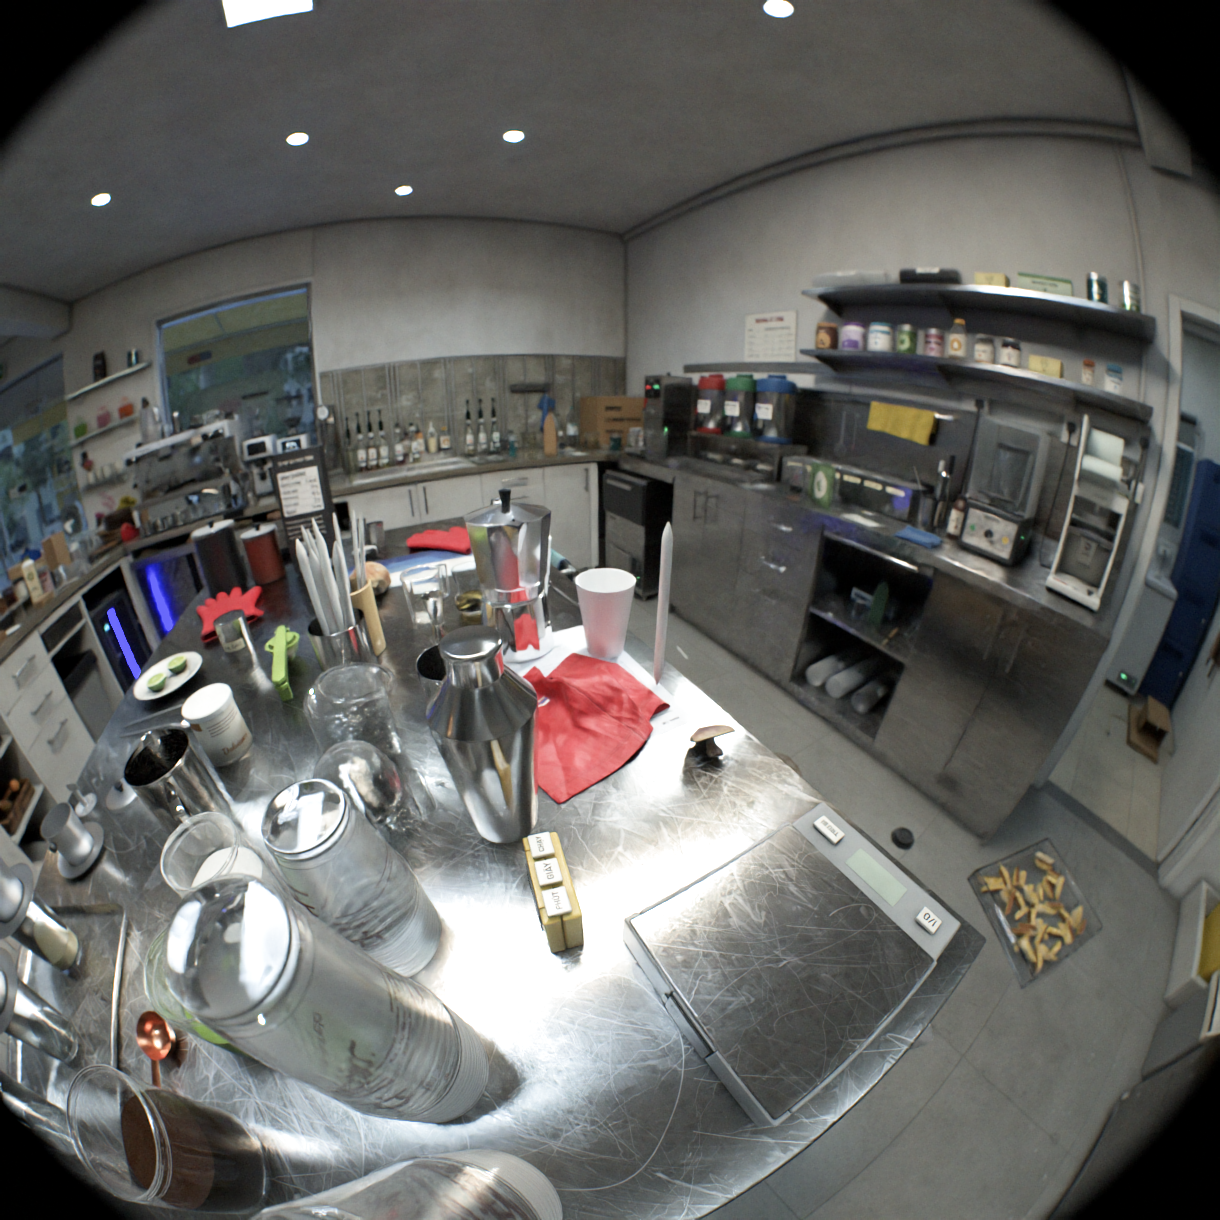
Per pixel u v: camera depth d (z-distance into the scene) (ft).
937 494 4.570
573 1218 0.329
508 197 6.885
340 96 2.452
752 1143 0.467
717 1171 0.417
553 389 10.769
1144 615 4.623
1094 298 1.793
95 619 4.202
